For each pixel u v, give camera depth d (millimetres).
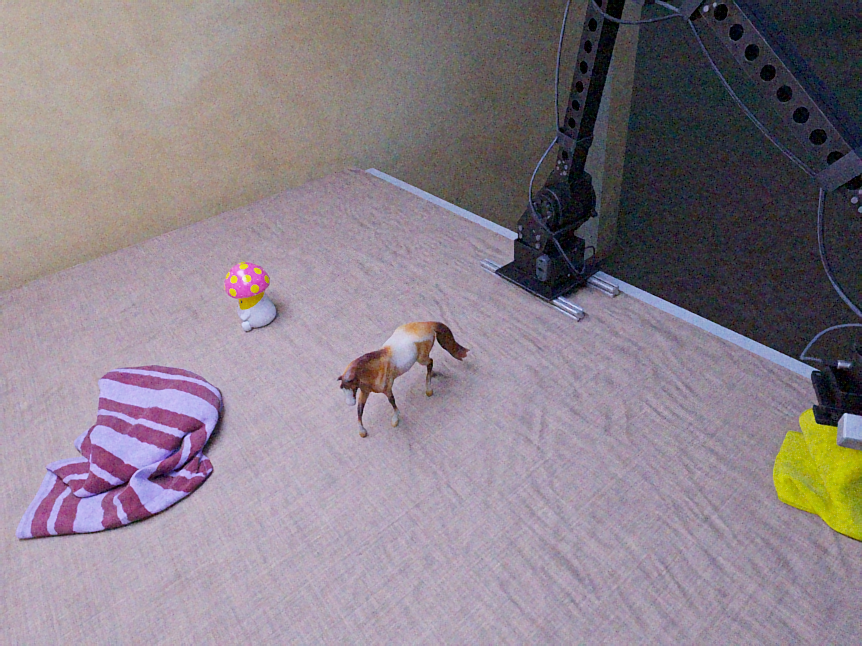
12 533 685
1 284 1220
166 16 1202
